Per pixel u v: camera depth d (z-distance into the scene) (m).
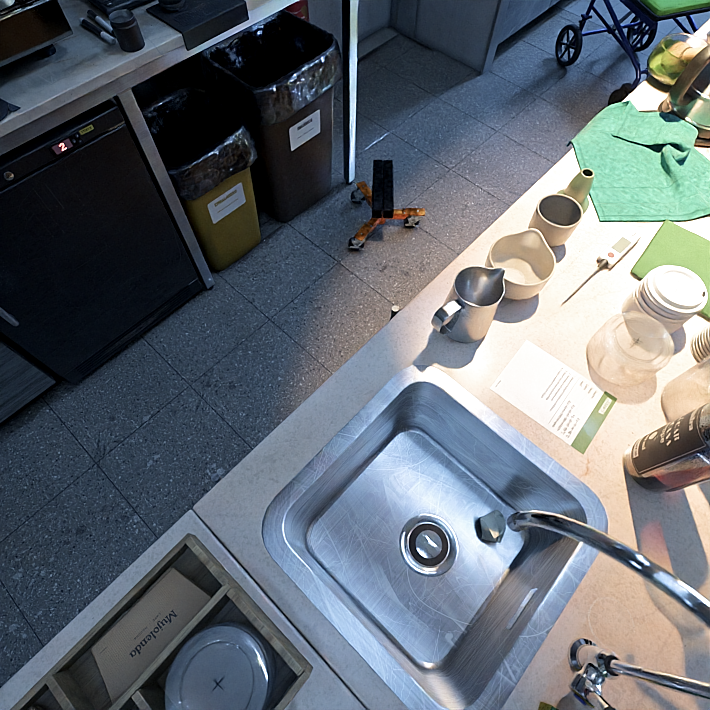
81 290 1.428
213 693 0.479
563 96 2.547
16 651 1.322
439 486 0.746
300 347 1.793
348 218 2.106
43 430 1.623
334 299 1.900
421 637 0.649
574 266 0.757
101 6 1.170
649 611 0.528
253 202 1.820
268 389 1.710
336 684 0.491
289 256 1.999
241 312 1.863
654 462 0.544
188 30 1.158
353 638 0.510
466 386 0.654
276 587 0.533
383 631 0.648
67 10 1.197
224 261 1.918
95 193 1.264
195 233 1.738
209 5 1.208
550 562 0.590
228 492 0.581
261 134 1.659
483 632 0.606
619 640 0.514
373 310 1.878
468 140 2.365
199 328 1.825
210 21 1.185
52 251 1.276
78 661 0.490
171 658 0.470
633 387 0.658
